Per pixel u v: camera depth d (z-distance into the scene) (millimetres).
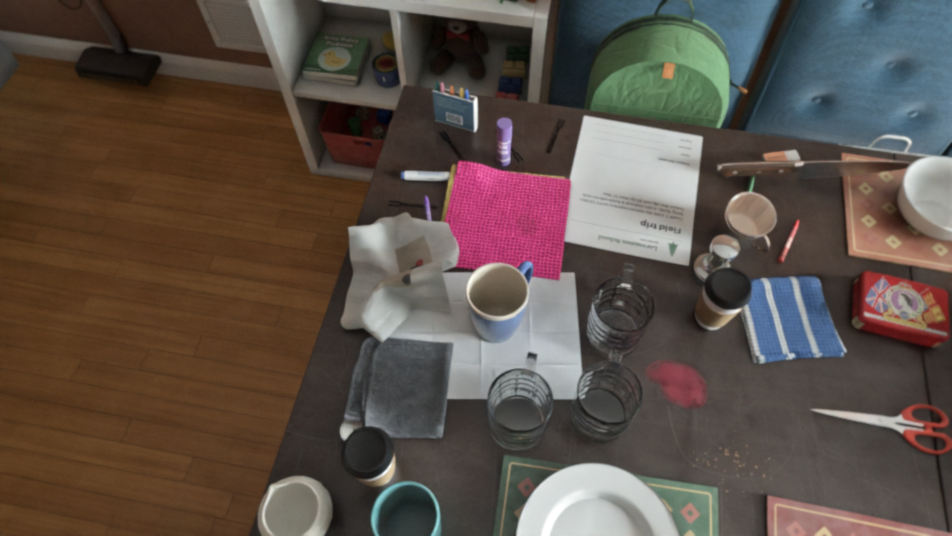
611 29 1415
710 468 917
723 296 931
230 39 2138
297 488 882
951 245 1088
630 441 936
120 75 2201
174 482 1644
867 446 931
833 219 1121
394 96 1796
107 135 2200
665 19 1239
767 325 1017
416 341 1010
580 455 926
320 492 842
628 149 1197
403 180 1165
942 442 934
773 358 990
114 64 2212
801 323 1019
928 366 990
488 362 994
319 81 1824
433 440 937
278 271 1941
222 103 2270
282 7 1671
